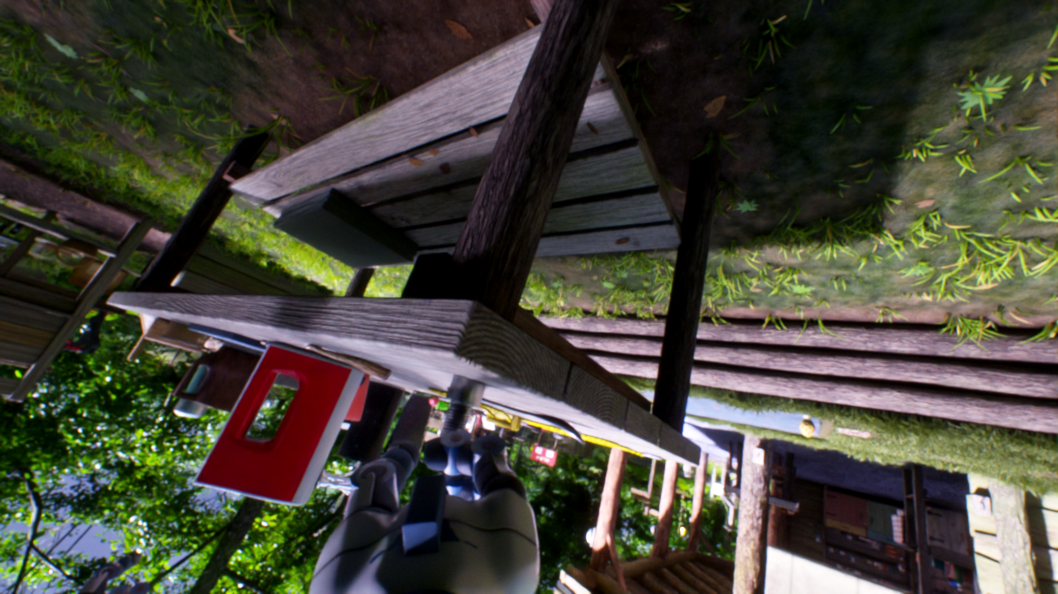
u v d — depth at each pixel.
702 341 1.831
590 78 0.397
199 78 1.200
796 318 1.621
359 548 0.173
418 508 0.166
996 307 1.201
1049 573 2.265
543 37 0.393
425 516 0.162
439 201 1.000
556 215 0.914
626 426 0.437
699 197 0.906
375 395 0.980
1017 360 1.241
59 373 8.840
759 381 1.587
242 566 10.971
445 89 0.648
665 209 0.786
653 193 0.751
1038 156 0.741
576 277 1.833
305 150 0.944
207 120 1.415
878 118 0.754
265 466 0.502
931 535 5.784
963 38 0.603
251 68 1.095
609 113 0.604
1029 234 0.914
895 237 1.038
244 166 1.294
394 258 1.293
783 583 2.786
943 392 1.291
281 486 0.501
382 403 0.980
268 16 0.908
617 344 2.017
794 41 0.670
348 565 0.167
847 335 1.483
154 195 2.377
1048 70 0.613
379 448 0.975
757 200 1.045
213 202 1.268
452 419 0.308
